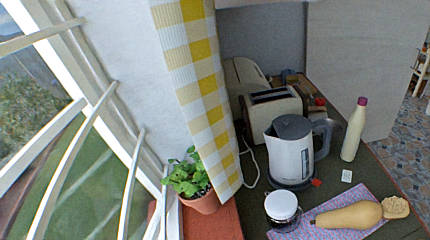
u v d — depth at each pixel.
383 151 2.121
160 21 0.101
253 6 0.857
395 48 1.296
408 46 1.304
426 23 1.154
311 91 1.087
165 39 0.112
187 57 0.135
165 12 0.100
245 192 0.701
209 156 0.219
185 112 0.164
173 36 0.116
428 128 2.442
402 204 0.626
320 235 0.610
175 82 0.140
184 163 0.423
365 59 1.318
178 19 0.110
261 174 0.749
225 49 1.003
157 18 0.098
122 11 0.186
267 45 1.076
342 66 1.317
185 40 0.125
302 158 0.598
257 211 0.659
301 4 0.923
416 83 2.899
